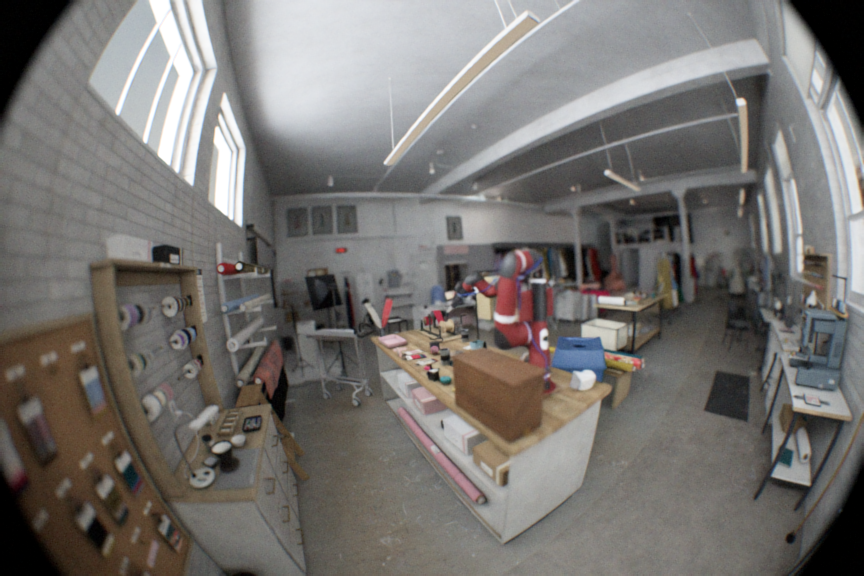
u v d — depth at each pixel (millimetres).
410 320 8631
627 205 9931
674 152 3917
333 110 3180
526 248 10367
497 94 3104
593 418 1249
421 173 6563
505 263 1224
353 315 7458
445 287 9291
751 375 1657
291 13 1247
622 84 2227
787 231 1382
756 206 3794
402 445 2292
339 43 1853
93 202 382
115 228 554
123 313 562
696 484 917
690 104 2080
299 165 4896
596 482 1409
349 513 1424
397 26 1738
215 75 1272
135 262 616
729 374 1951
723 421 1323
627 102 2337
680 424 1628
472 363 1181
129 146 535
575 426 1158
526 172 6696
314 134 3770
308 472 1841
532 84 2771
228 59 1414
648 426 1812
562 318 6349
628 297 3974
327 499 1545
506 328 1290
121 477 322
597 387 1254
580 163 5714
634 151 4438
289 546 812
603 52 1797
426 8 1510
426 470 1915
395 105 3320
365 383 3233
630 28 1250
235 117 2161
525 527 1103
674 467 1193
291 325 7126
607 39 1558
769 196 2183
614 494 1229
